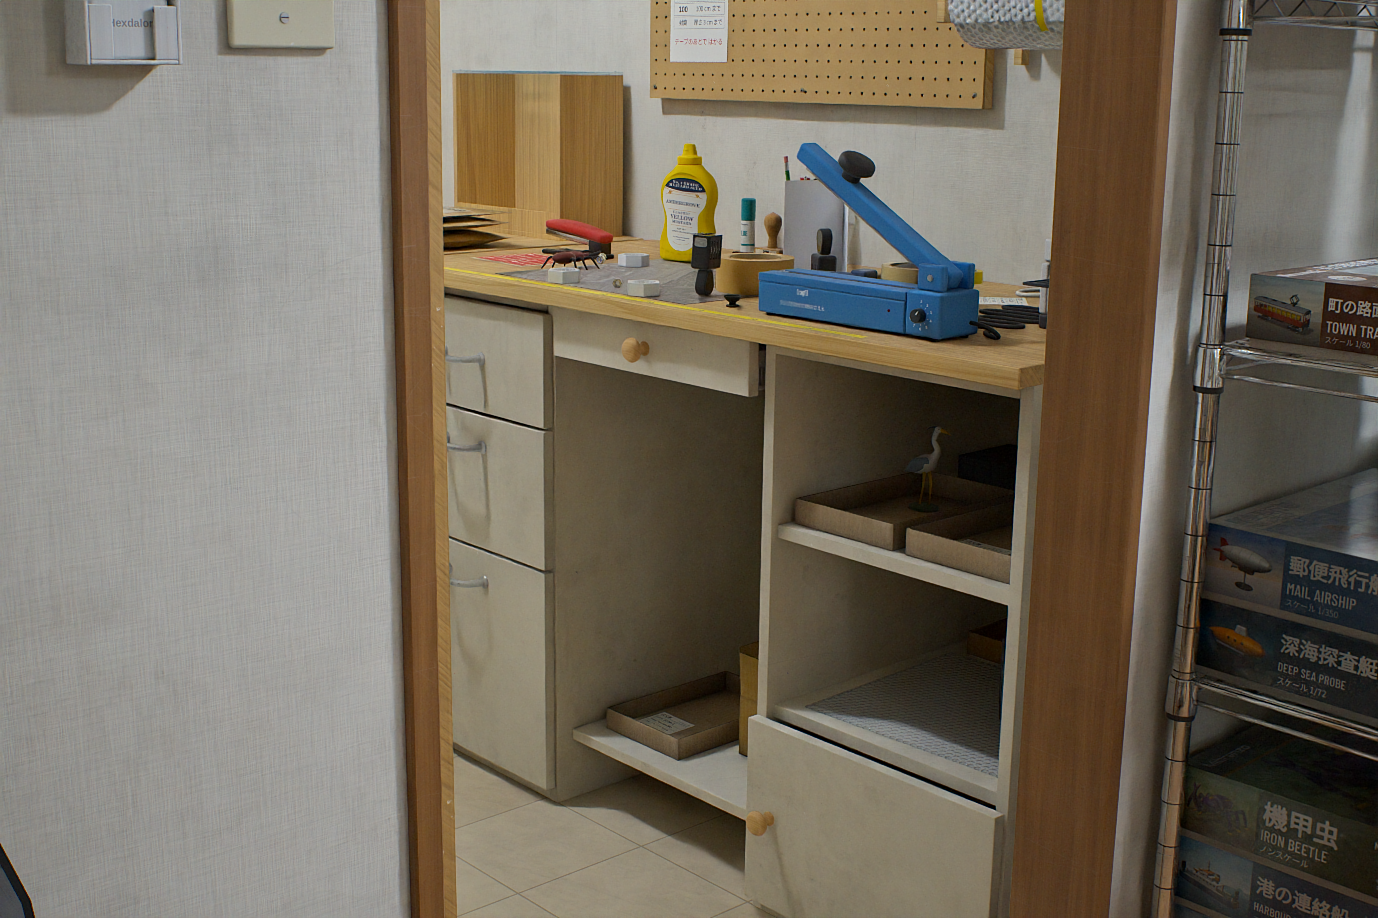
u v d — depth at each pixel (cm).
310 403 106.0
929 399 236.9
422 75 106.3
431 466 112.0
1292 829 175.1
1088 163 169.1
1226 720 195.2
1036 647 182.6
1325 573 168.6
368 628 111.9
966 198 258.6
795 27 276.3
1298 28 179.4
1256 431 188.0
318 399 106.3
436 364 127.0
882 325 203.3
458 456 268.0
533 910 230.4
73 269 94.1
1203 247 173.8
